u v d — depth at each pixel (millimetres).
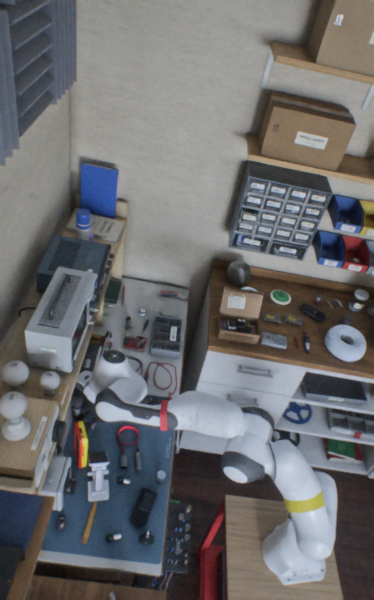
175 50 1608
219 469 2426
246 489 2373
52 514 1391
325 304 2172
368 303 2245
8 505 936
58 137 1665
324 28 1383
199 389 2026
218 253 2179
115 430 1639
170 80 1675
